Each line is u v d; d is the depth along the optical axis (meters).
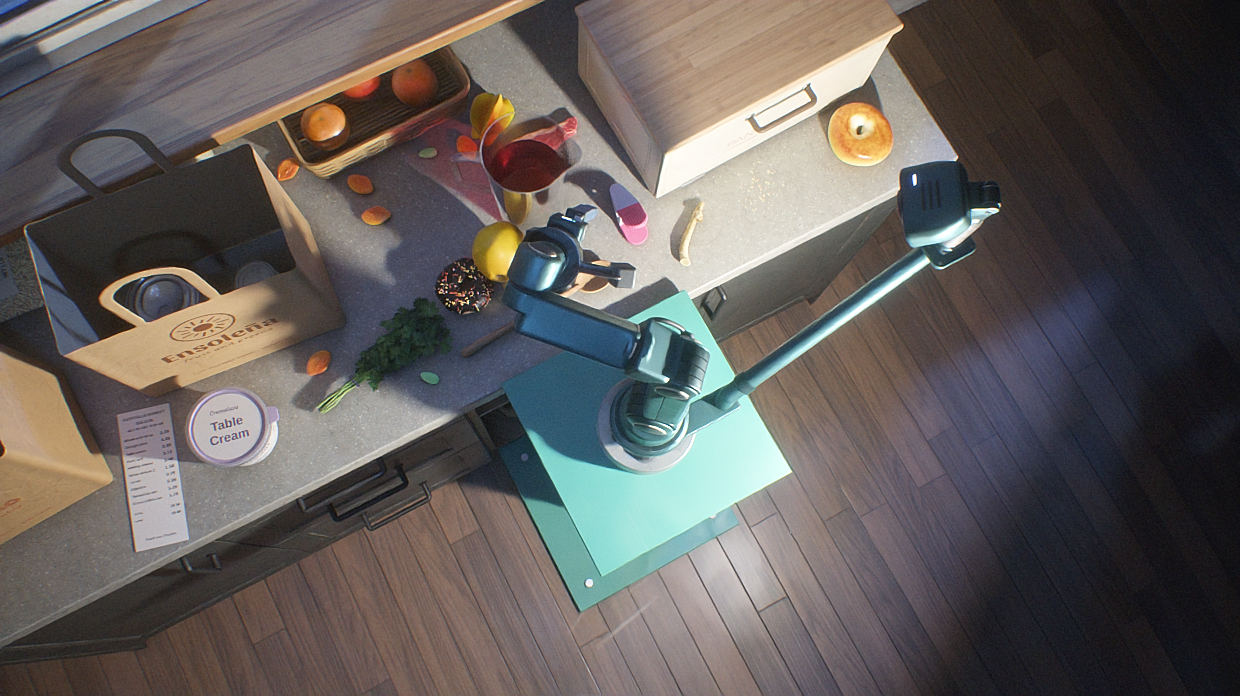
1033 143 2.644
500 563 2.353
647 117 1.411
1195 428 2.472
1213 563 2.394
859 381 2.479
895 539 2.390
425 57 1.638
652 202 1.596
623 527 1.452
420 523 2.370
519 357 1.530
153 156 1.242
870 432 2.450
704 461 1.478
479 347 1.518
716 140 1.487
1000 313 2.530
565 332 0.996
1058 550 2.393
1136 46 2.724
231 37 1.391
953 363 2.497
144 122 1.357
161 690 2.268
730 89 1.424
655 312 1.532
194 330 1.322
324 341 1.528
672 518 1.457
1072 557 2.390
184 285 1.424
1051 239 2.581
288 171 1.584
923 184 1.096
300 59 1.385
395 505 2.214
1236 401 2.491
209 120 1.360
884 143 1.584
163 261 1.512
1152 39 2.731
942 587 2.366
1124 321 2.534
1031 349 2.510
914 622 2.345
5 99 1.361
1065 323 2.528
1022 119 2.660
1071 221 2.595
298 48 1.389
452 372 1.521
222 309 1.294
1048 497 2.423
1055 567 2.383
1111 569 2.385
